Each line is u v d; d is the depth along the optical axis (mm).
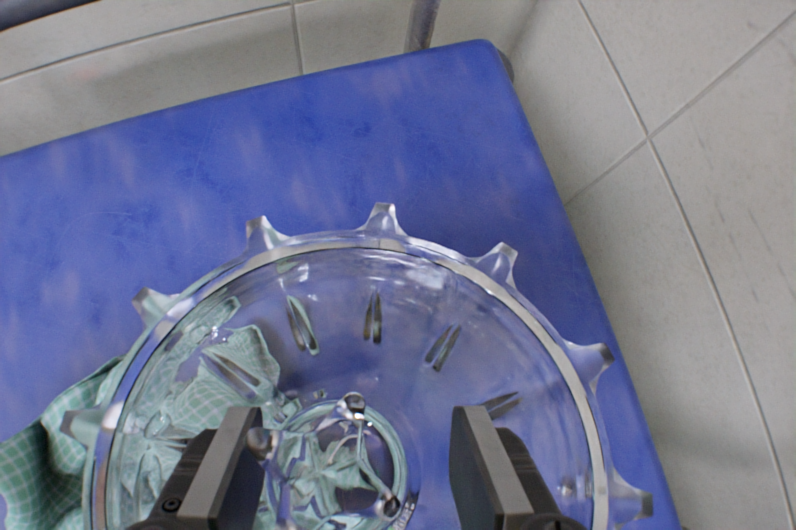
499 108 388
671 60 443
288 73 628
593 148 613
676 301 538
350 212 355
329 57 623
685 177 473
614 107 549
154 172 350
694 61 417
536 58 679
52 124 561
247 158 359
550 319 349
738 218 421
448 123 380
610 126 567
